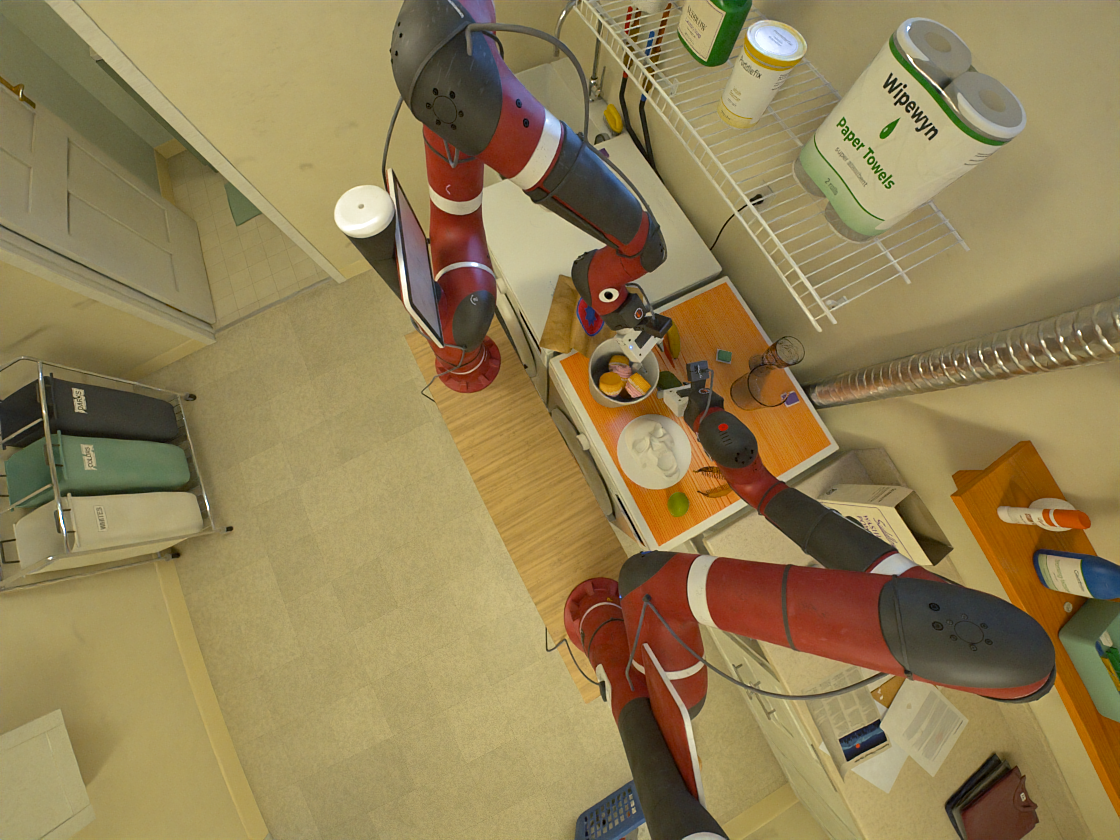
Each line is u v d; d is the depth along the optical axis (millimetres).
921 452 840
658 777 353
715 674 1689
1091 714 505
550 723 1631
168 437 1722
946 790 821
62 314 1383
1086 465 545
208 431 1899
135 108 1974
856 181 501
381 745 1591
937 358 649
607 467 941
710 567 474
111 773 1094
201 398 1939
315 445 1896
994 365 556
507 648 1701
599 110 1337
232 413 1924
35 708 989
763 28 504
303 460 1877
